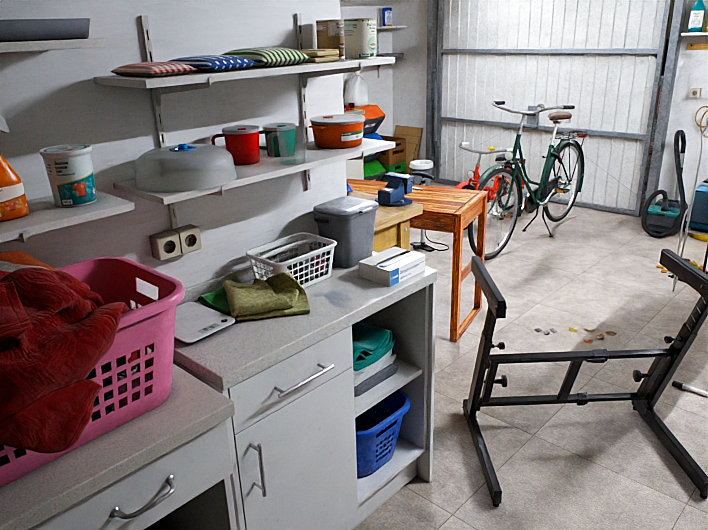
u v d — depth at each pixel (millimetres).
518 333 3520
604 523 2179
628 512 2223
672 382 2961
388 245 2846
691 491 2311
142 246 1733
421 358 2203
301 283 2000
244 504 1646
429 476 2389
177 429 1304
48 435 1105
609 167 5546
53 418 1103
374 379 2109
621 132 5351
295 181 2102
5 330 1015
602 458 2500
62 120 1495
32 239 1508
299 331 1685
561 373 3108
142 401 1344
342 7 6176
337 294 1907
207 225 1878
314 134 1969
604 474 2412
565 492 2328
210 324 1699
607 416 2761
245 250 2011
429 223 3281
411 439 2372
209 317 1741
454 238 3225
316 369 1734
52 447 1117
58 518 1167
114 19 1529
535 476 2414
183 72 1452
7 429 1052
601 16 5217
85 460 1219
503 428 2705
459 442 2625
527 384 3025
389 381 2146
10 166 1297
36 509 1103
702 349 3284
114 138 1600
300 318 1760
